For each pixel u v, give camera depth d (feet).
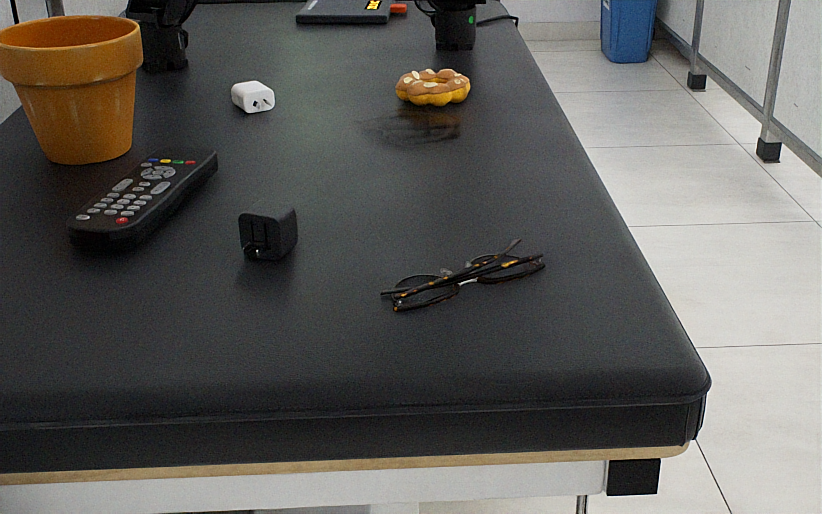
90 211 2.675
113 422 2.035
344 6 5.245
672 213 8.542
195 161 3.020
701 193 8.947
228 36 4.869
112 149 3.260
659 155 9.847
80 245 2.613
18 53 2.984
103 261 2.600
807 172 9.406
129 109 3.267
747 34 10.024
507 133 3.517
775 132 9.360
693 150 9.973
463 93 3.786
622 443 2.152
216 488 2.180
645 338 2.236
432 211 2.883
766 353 6.467
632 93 11.772
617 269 2.545
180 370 2.124
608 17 12.960
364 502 2.223
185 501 2.191
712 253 7.823
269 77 4.200
